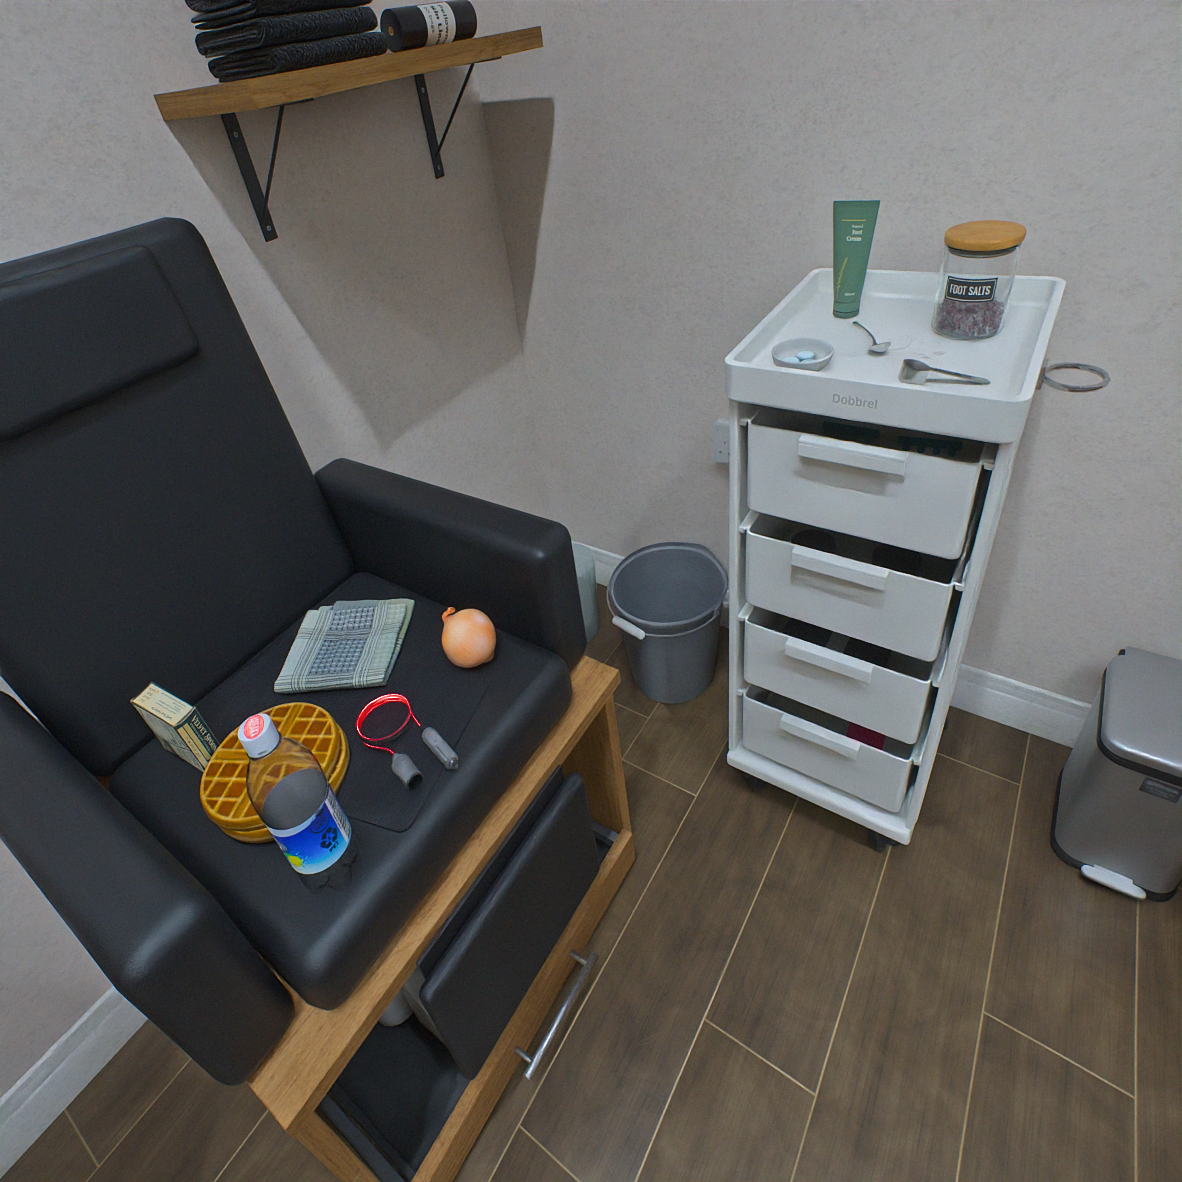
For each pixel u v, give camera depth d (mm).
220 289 986
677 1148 997
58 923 1089
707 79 1156
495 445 1721
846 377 826
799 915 1221
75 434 864
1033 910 1173
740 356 936
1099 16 868
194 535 993
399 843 785
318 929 717
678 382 1508
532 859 904
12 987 1056
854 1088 1021
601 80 1260
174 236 931
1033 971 1105
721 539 1672
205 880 792
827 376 835
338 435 1321
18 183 849
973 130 990
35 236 872
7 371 790
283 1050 724
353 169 1217
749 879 1283
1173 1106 966
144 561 943
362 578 1190
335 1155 779
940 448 1064
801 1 1028
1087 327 1033
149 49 929
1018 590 1305
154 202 971
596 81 1266
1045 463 1162
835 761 1202
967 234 891
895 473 847
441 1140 958
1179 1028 1030
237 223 1072
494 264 1570
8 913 1026
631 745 1557
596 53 1240
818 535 1123
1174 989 1066
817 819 1355
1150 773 1041
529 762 965
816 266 1211
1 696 865
